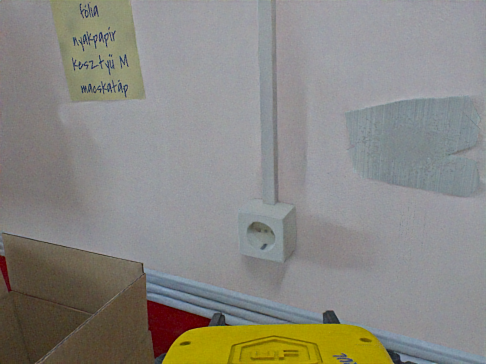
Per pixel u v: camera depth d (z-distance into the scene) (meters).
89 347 0.448
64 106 0.669
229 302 0.625
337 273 0.540
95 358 0.461
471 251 0.456
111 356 0.489
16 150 0.761
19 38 0.667
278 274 0.583
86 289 0.591
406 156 0.453
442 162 0.439
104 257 0.560
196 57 0.534
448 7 0.396
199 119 0.561
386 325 0.532
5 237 0.638
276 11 0.470
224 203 0.586
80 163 0.694
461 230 0.454
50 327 0.653
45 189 0.758
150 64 0.569
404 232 0.483
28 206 0.798
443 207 0.455
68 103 0.663
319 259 0.545
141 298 0.525
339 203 0.508
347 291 0.542
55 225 0.778
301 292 0.575
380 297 0.523
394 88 0.439
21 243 0.625
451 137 0.428
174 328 0.718
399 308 0.516
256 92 0.512
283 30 0.473
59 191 0.742
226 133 0.549
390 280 0.510
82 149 0.682
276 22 0.474
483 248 0.449
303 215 0.536
